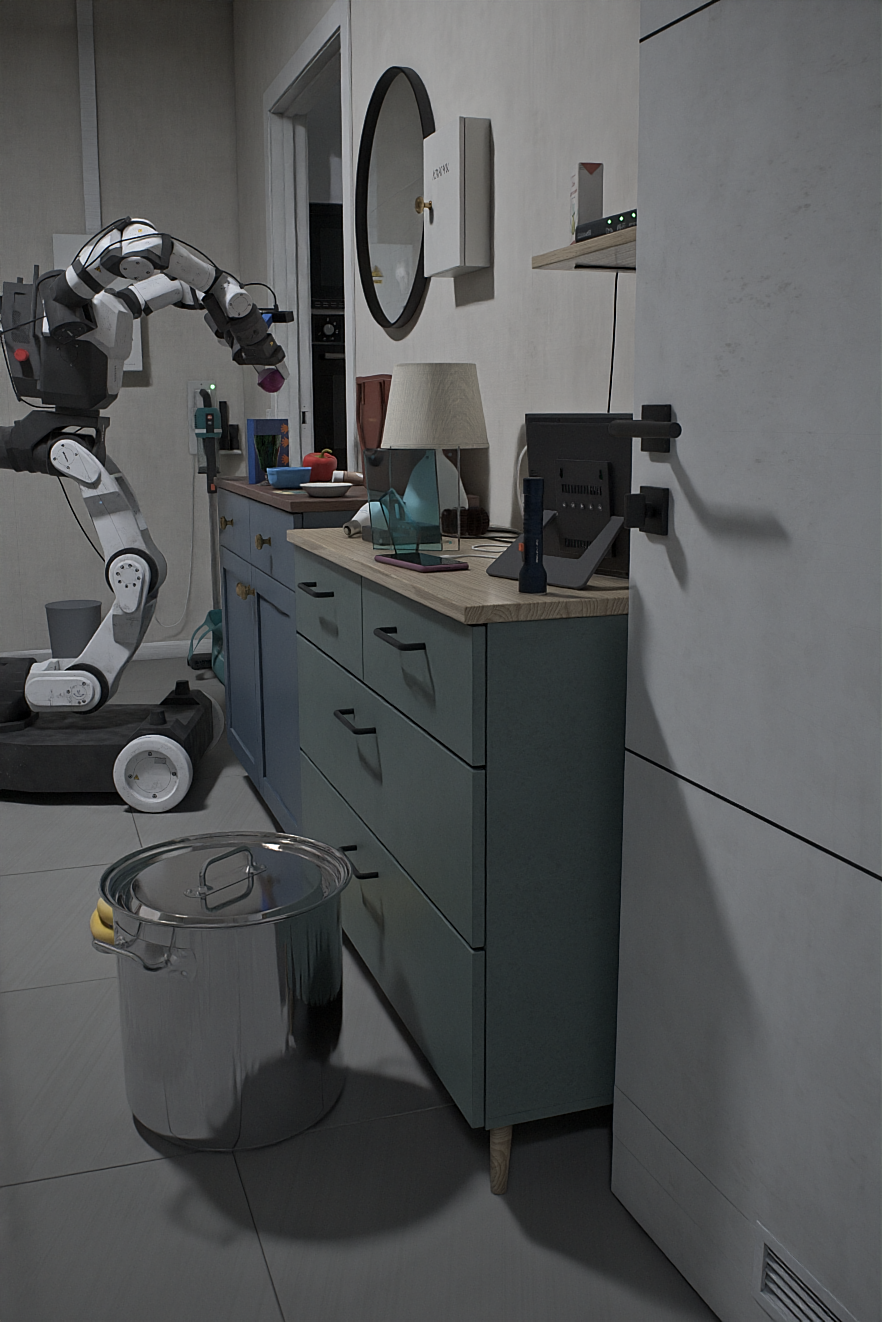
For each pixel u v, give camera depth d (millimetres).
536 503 1458
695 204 1236
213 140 4838
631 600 1425
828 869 1118
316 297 4520
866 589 1042
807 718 1132
